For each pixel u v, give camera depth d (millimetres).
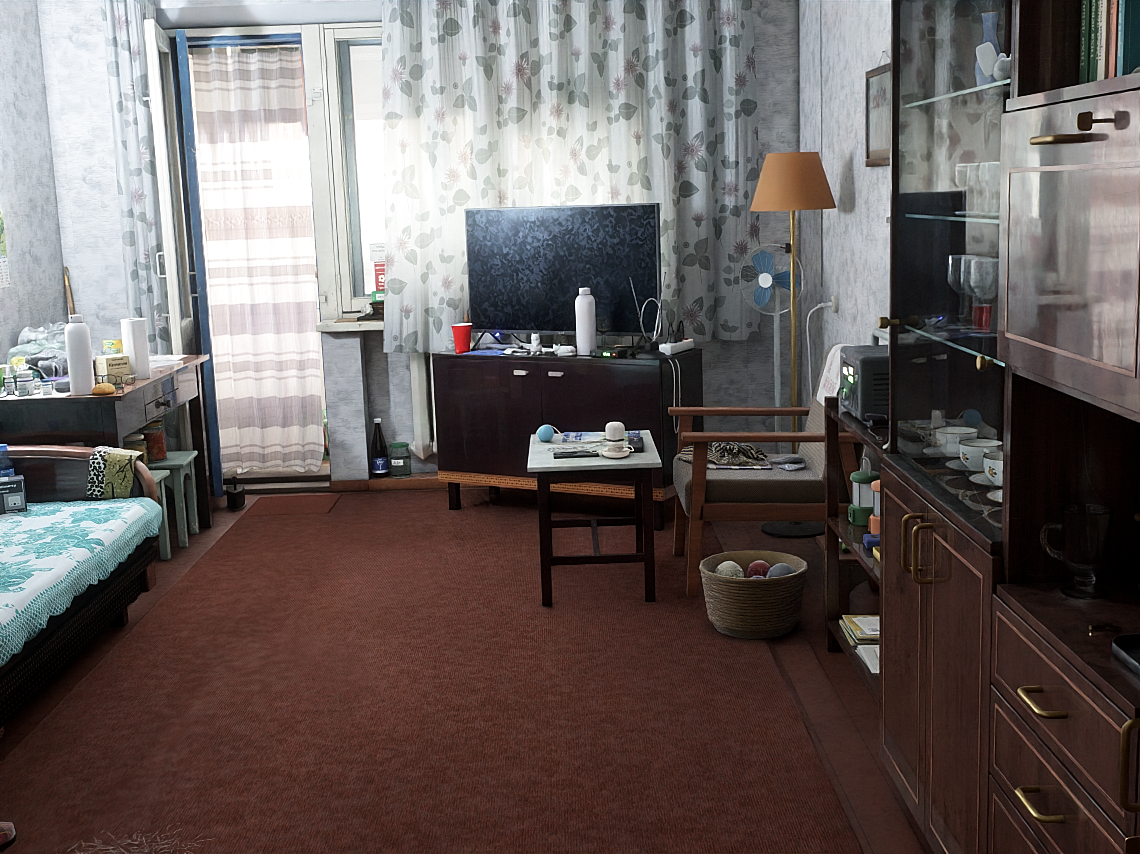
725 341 6518
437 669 4065
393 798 3202
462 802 3168
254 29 6365
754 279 6383
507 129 6211
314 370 6874
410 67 6147
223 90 6649
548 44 6101
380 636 4390
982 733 2340
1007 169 2100
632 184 6222
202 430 5890
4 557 3892
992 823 2302
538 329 6004
